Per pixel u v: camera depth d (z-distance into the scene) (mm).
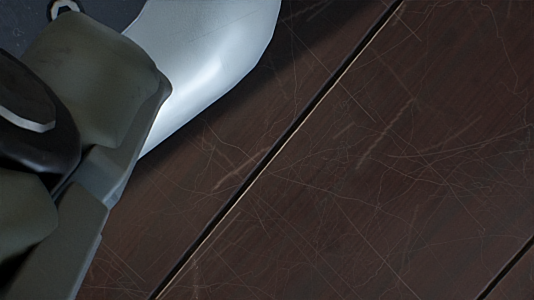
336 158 549
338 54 535
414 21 533
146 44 268
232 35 272
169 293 565
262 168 549
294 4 528
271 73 536
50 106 86
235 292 566
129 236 556
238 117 542
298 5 528
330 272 566
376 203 557
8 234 70
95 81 99
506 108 546
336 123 545
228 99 539
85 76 99
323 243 561
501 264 569
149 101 107
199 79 275
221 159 547
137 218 553
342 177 552
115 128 94
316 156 549
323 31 532
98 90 97
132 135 98
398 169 552
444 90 543
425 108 545
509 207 560
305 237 560
